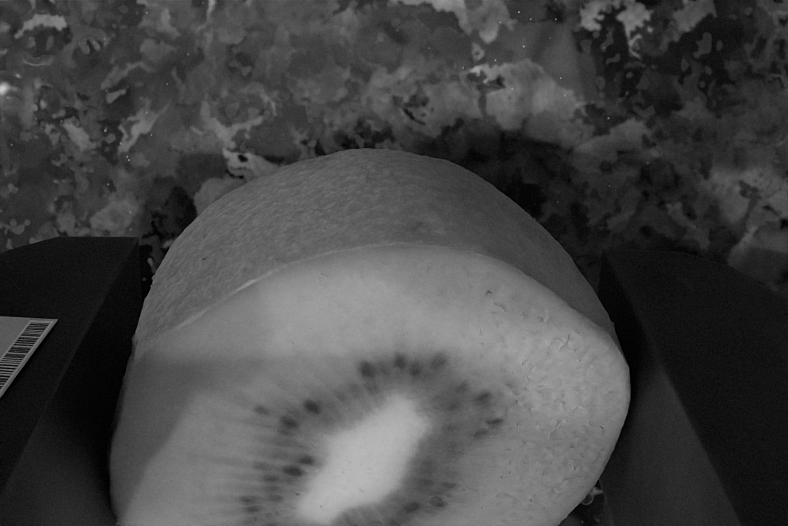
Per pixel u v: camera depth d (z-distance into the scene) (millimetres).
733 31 142
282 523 122
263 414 111
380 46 143
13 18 144
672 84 144
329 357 107
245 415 111
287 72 144
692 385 105
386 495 121
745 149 145
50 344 104
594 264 148
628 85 144
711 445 94
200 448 113
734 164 145
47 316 110
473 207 108
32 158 147
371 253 100
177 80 145
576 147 145
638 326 119
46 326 107
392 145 146
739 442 95
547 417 117
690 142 145
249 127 146
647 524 112
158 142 146
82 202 148
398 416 114
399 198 105
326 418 112
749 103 144
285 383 109
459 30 143
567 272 113
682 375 107
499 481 123
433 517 125
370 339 107
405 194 106
